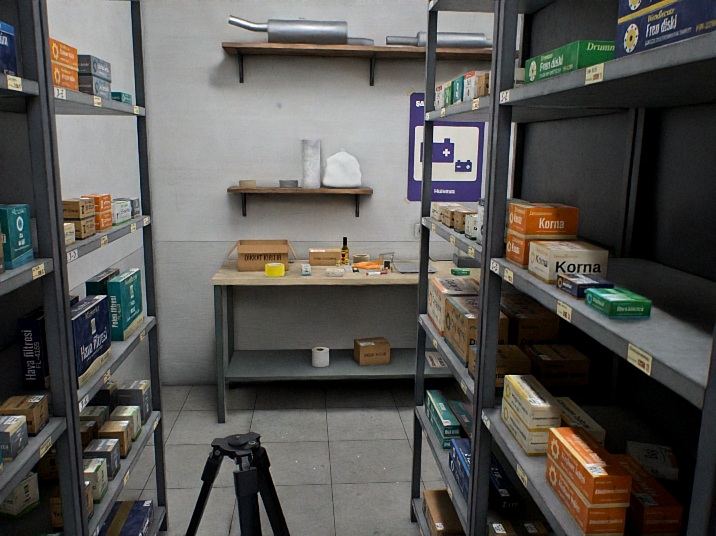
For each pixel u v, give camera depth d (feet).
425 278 8.193
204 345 13.711
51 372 4.940
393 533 8.634
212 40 12.478
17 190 6.935
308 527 8.743
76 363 5.523
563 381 5.704
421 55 12.362
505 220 4.995
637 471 3.895
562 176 6.742
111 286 6.839
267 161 13.035
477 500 5.473
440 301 7.327
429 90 7.719
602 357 5.836
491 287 5.095
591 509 3.497
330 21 11.835
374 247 13.582
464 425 7.575
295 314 13.738
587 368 5.700
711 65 2.469
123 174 11.123
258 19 12.469
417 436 8.633
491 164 5.046
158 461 8.399
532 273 4.364
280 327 13.769
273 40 11.804
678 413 4.640
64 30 8.406
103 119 10.027
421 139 13.195
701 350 2.757
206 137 12.840
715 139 4.213
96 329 6.013
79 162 8.963
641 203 5.056
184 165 12.915
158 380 8.175
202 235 13.231
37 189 4.655
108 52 10.282
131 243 11.626
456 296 7.208
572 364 5.679
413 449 8.691
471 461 5.627
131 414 7.327
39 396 4.834
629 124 5.144
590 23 6.065
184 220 13.138
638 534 3.572
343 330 13.899
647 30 2.880
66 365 5.016
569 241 4.556
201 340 13.683
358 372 12.297
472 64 12.980
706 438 2.313
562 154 6.740
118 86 10.830
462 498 6.283
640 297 3.322
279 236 13.367
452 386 14.023
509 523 5.376
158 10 12.287
